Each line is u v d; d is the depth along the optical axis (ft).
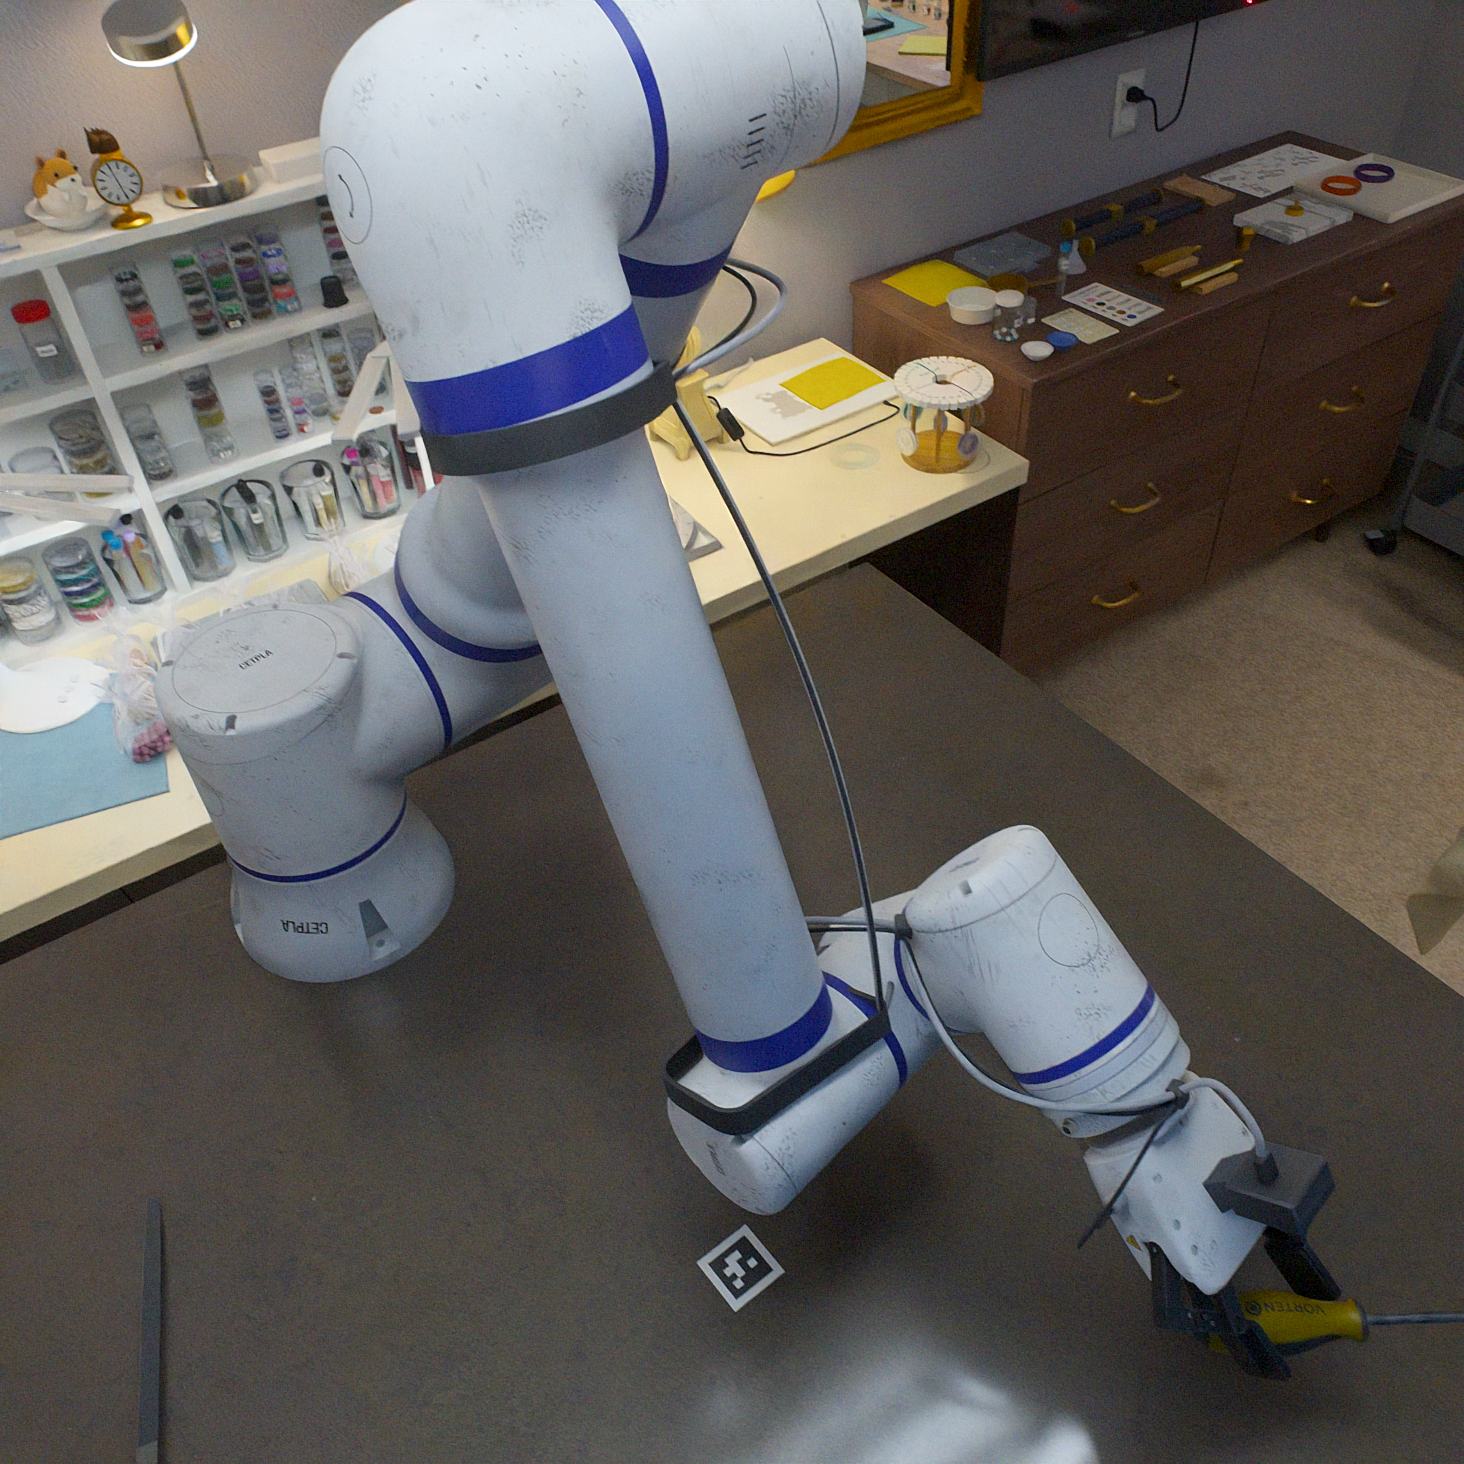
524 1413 2.816
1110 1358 2.840
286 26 5.313
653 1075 3.418
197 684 3.232
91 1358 2.948
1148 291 7.399
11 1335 2.995
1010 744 4.268
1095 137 8.209
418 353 1.827
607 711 2.126
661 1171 3.216
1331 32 8.904
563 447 1.854
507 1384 2.862
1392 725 8.542
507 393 1.818
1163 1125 2.476
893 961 2.715
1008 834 2.588
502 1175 3.229
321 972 3.660
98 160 4.920
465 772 4.297
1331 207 7.993
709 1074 2.581
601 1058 3.464
